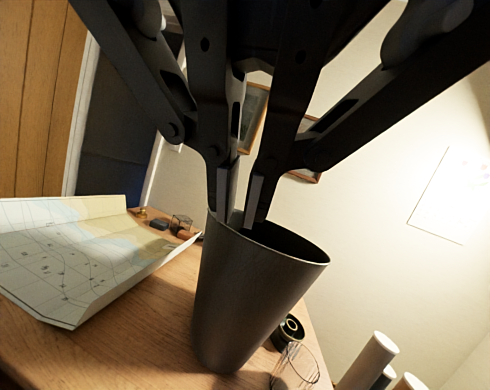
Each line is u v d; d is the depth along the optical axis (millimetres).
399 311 729
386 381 505
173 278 436
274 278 200
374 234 714
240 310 218
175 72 56
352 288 762
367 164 686
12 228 330
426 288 693
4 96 703
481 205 610
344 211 730
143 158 1845
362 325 773
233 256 211
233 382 251
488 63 555
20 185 869
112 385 197
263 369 288
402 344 743
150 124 1746
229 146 58
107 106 1259
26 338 205
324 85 682
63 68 857
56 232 396
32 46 723
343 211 730
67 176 1112
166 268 465
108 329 256
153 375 223
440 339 705
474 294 655
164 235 651
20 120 781
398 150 654
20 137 802
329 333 813
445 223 645
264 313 217
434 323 702
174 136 56
